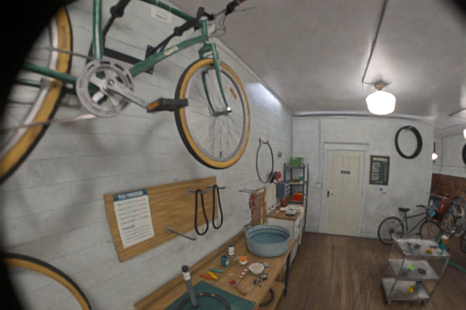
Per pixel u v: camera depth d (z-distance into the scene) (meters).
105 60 0.250
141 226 0.761
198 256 1.228
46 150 0.305
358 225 3.386
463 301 0.888
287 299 1.812
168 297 0.834
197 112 1.118
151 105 0.357
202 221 1.248
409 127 2.426
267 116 2.362
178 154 1.011
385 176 2.987
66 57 0.165
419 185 2.647
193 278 1.070
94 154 0.514
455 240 2.277
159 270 0.873
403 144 2.705
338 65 1.475
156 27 0.617
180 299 0.835
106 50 0.423
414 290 1.337
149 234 0.808
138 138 0.728
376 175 3.076
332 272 2.288
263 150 2.309
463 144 2.438
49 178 0.328
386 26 0.705
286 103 3.022
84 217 0.479
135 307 0.645
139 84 0.658
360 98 2.318
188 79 0.589
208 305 0.823
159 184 0.892
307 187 3.675
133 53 0.562
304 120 3.585
